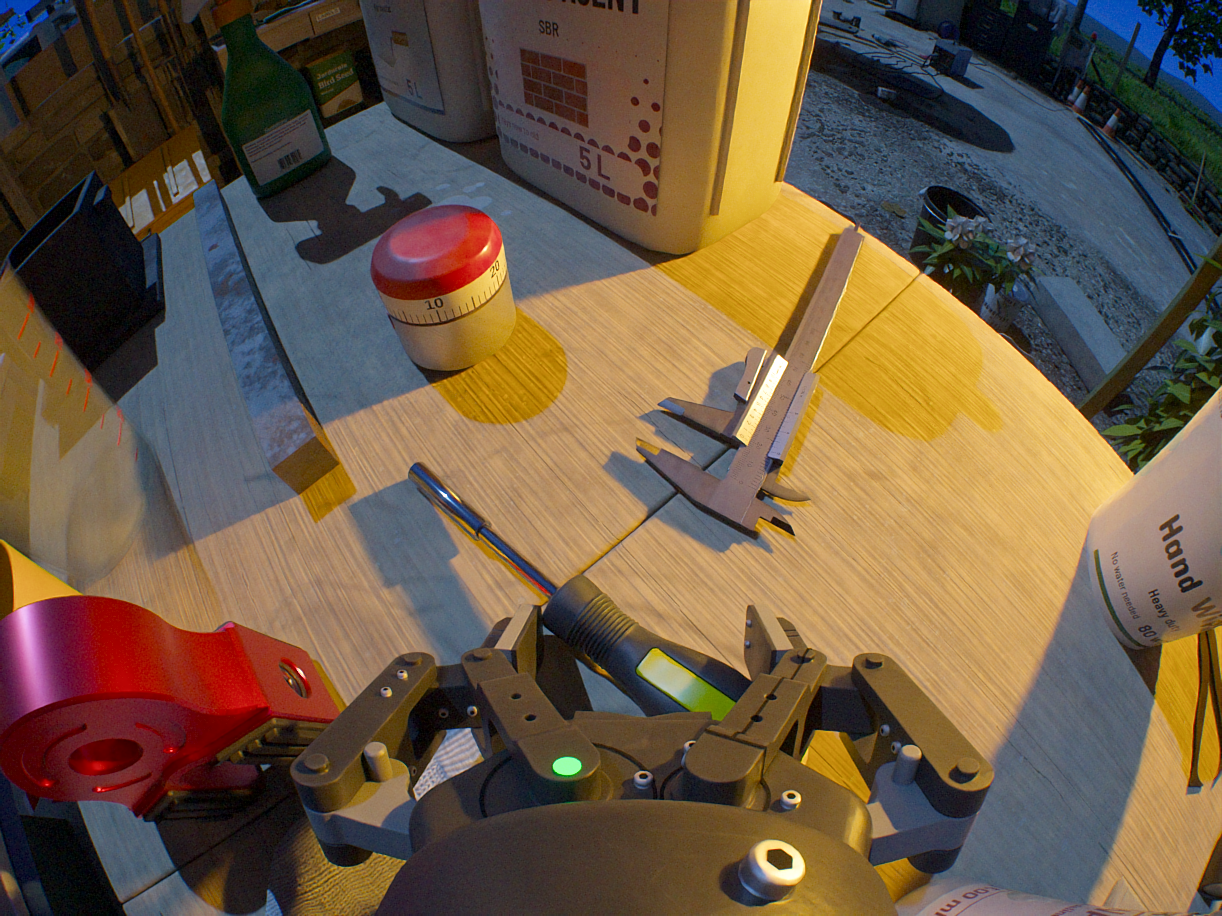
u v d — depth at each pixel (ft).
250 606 0.596
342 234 0.997
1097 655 0.529
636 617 0.604
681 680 0.480
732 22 0.527
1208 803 0.315
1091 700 0.495
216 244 0.902
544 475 0.699
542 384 0.774
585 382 0.775
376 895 0.385
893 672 0.359
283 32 3.619
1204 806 0.316
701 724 0.327
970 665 0.551
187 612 0.583
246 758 0.362
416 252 0.636
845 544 0.645
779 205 1.023
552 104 0.792
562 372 0.785
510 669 0.404
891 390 0.772
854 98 7.931
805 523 0.661
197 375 0.809
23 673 0.164
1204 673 0.454
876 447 0.718
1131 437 3.011
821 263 0.925
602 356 0.800
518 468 0.704
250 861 0.418
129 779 0.271
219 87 4.445
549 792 0.239
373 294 0.888
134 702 0.234
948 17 13.638
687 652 0.502
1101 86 11.305
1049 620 0.568
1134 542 0.494
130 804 0.285
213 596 0.599
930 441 0.724
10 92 2.120
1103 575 0.560
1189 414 1.953
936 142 7.216
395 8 0.872
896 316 0.859
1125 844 0.352
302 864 0.395
